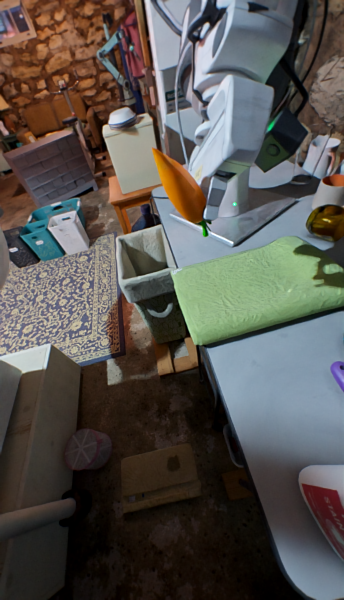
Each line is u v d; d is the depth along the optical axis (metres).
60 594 0.777
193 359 1.193
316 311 0.417
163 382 1.186
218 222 0.671
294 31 0.292
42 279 1.993
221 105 0.218
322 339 0.401
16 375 0.911
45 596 0.681
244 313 0.424
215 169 0.236
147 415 1.096
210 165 0.244
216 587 0.721
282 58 0.265
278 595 0.688
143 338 1.388
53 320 1.635
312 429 0.321
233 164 0.218
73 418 1.085
